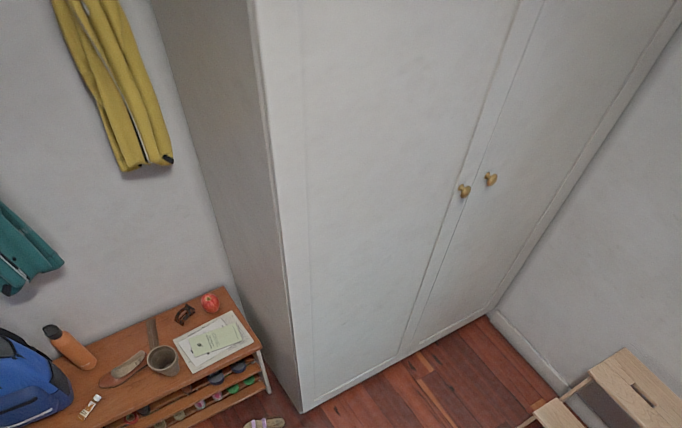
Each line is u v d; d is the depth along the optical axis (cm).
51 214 109.9
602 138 128.4
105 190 112.4
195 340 154.6
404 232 112.2
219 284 166.0
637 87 115.4
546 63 88.9
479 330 216.7
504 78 84.8
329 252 101.5
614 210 137.8
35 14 79.0
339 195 87.5
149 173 115.1
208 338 155.1
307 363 144.9
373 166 86.0
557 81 95.6
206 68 76.9
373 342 163.6
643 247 135.6
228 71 68.7
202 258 150.3
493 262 163.2
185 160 117.6
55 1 75.4
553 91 97.7
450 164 99.1
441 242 126.2
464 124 90.5
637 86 115.0
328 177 81.9
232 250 140.9
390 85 72.4
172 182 120.8
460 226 124.5
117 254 130.2
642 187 127.3
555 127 110.3
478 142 97.0
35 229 110.8
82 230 118.0
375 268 119.2
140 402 144.4
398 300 144.7
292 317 115.2
